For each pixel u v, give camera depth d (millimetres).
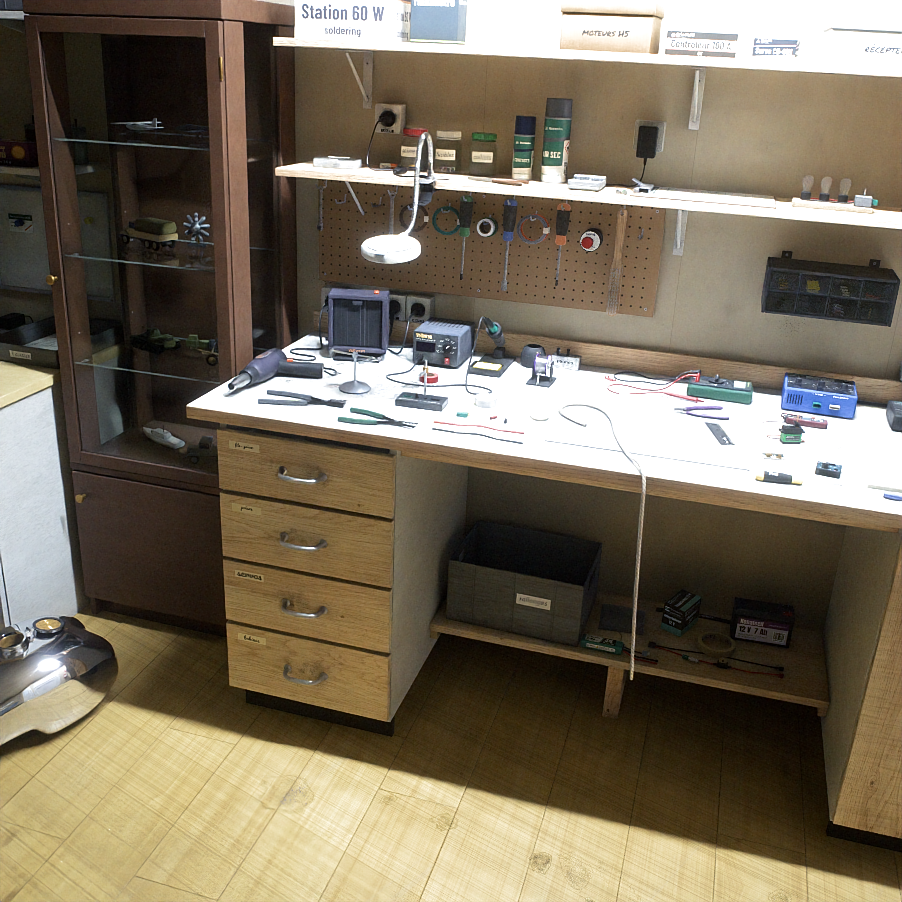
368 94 2487
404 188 2528
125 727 2416
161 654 2715
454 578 2547
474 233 2517
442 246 2553
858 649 2085
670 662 2455
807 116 2231
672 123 2320
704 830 2176
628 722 2528
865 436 2128
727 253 2388
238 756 2337
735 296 2419
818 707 2339
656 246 2398
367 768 2319
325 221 2622
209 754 2338
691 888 2018
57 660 2318
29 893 1924
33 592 2676
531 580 2475
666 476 1890
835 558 2580
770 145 2275
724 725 2533
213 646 2764
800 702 2348
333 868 2027
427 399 2202
